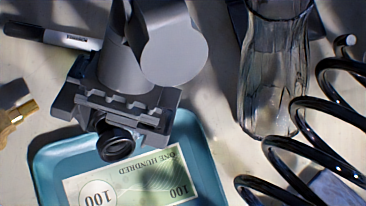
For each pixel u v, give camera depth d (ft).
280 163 2.494
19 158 2.670
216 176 2.631
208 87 2.799
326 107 2.224
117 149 2.483
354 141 2.755
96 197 2.620
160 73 1.870
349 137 2.760
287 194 2.173
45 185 2.614
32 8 2.873
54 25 2.854
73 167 2.655
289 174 2.511
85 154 2.674
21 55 2.805
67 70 2.794
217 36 2.873
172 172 2.665
